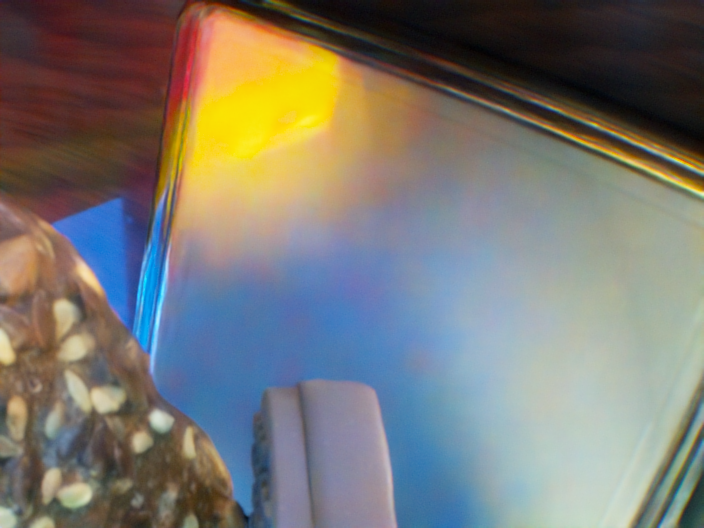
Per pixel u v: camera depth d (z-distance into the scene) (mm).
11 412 97
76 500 101
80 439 100
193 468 115
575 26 155
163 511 111
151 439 108
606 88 157
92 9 217
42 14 226
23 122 244
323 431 98
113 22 215
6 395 96
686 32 144
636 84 153
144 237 235
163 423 109
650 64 150
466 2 166
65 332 100
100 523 104
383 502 93
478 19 166
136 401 106
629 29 150
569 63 159
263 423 108
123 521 106
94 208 241
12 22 232
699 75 146
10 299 96
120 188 234
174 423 113
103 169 234
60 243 103
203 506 116
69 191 244
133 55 215
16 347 96
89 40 221
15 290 96
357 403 103
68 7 220
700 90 147
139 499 107
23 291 97
